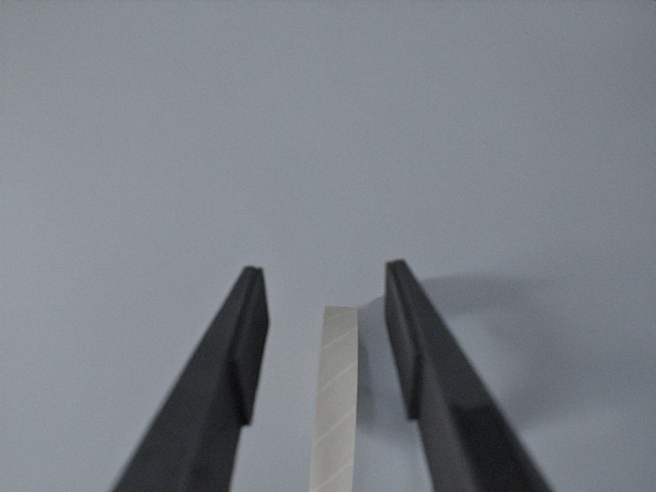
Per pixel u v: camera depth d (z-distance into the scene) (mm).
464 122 279
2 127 295
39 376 315
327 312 227
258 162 289
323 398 184
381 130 282
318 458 176
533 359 294
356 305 296
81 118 291
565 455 301
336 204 289
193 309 303
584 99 273
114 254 301
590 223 282
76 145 294
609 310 287
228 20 279
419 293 83
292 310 299
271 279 297
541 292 289
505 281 289
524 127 277
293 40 278
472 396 58
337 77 280
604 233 282
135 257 300
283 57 280
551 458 301
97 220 299
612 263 284
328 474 175
